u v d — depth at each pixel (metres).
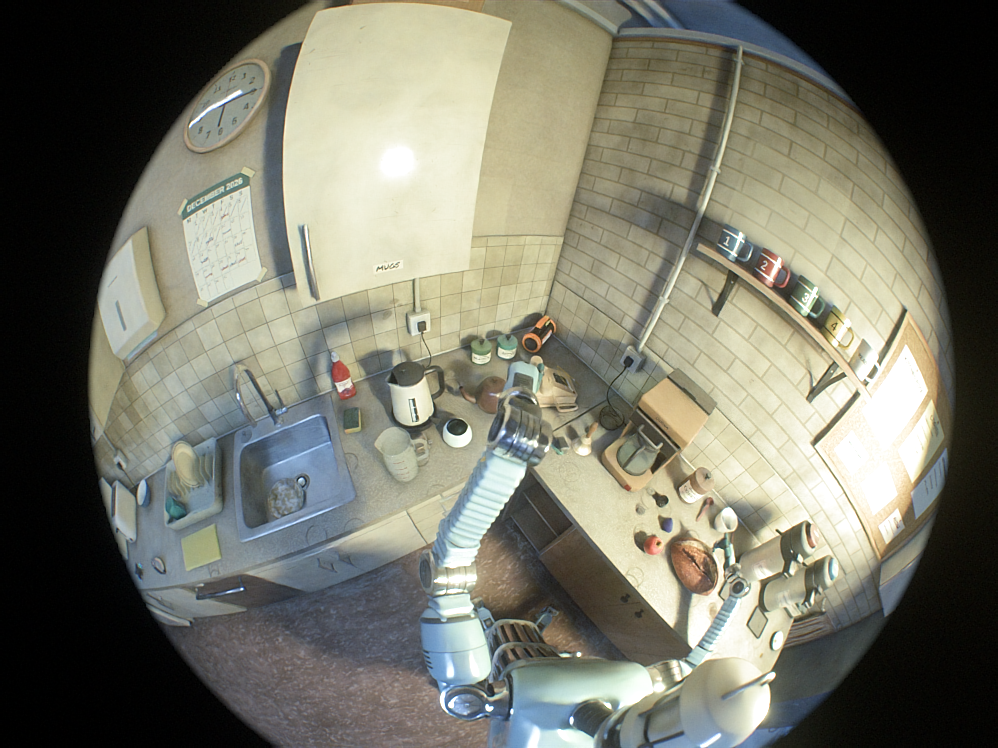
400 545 1.061
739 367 0.762
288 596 0.761
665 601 0.612
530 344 1.346
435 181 0.466
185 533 0.288
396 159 0.379
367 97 0.237
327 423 0.864
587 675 0.287
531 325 1.543
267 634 0.566
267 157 0.300
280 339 0.690
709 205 0.637
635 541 0.770
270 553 0.470
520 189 0.913
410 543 1.117
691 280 0.816
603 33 0.385
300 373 0.825
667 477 0.976
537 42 0.402
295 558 0.599
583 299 1.272
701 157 0.562
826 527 0.461
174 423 0.403
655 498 0.900
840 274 0.336
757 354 0.690
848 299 0.336
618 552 0.738
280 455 0.823
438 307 1.082
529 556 1.465
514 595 1.272
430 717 0.586
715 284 0.745
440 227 0.557
